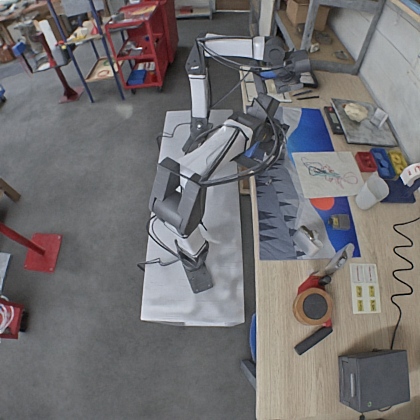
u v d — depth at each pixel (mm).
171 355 1380
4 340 1398
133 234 1793
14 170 2198
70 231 1826
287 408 536
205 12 3593
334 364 583
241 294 747
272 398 554
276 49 621
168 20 2366
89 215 1889
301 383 567
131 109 2493
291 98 1124
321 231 786
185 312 728
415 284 666
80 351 1389
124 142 2254
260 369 597
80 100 2671
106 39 3541
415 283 668
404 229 766
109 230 1817
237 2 3690
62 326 1469
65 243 1777
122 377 1312
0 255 1103
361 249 745
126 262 1690
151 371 1332
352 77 1229
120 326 1474
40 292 1588
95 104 2598
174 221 446
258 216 825
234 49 659
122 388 1277
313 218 810
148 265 807
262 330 651
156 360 1366
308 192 860
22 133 2481
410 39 758
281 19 1539
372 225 784
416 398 569
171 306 739
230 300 740
